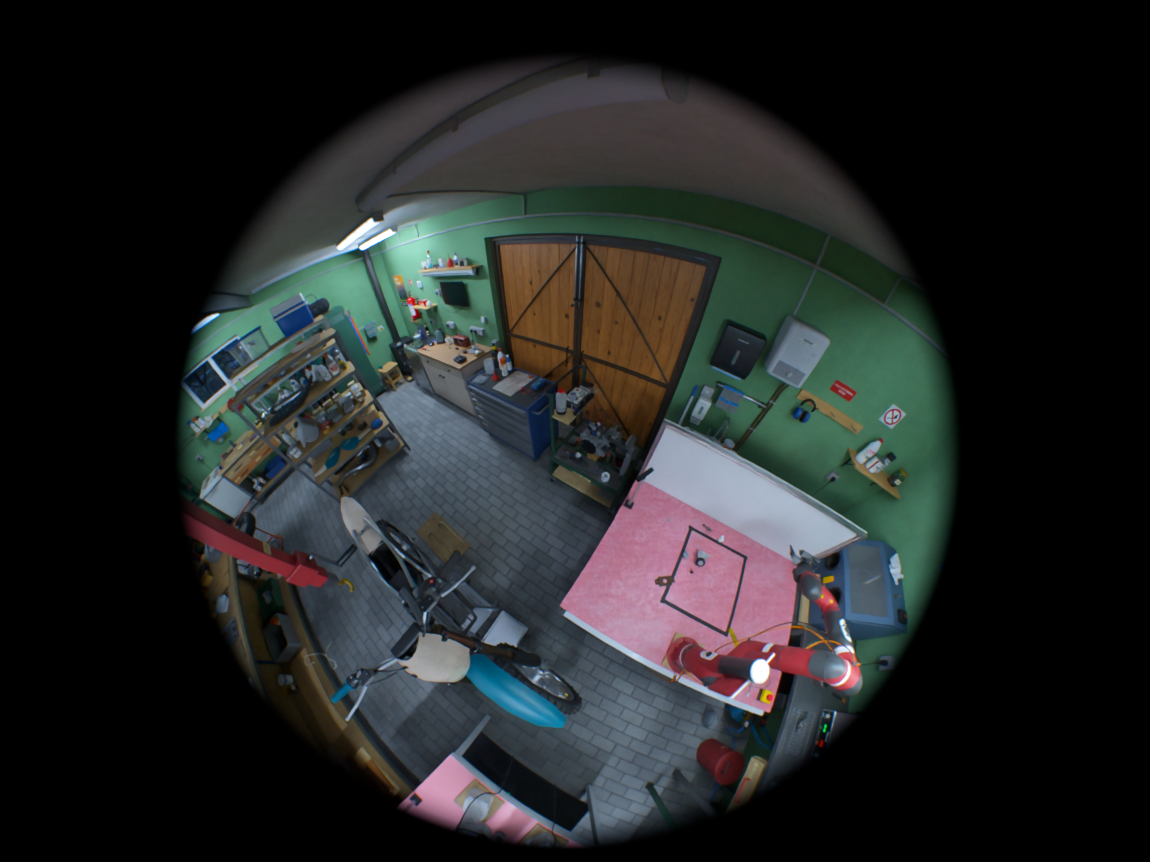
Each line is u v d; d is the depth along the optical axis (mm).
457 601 1389
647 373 2023
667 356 1798
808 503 879
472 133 266
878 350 675
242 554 237
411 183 608
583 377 2067
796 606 1051
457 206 1447
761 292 994
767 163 286
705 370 1570
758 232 782
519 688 736
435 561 1947
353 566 1778
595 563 1286
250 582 1162
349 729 727
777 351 1016
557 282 1865
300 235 606
